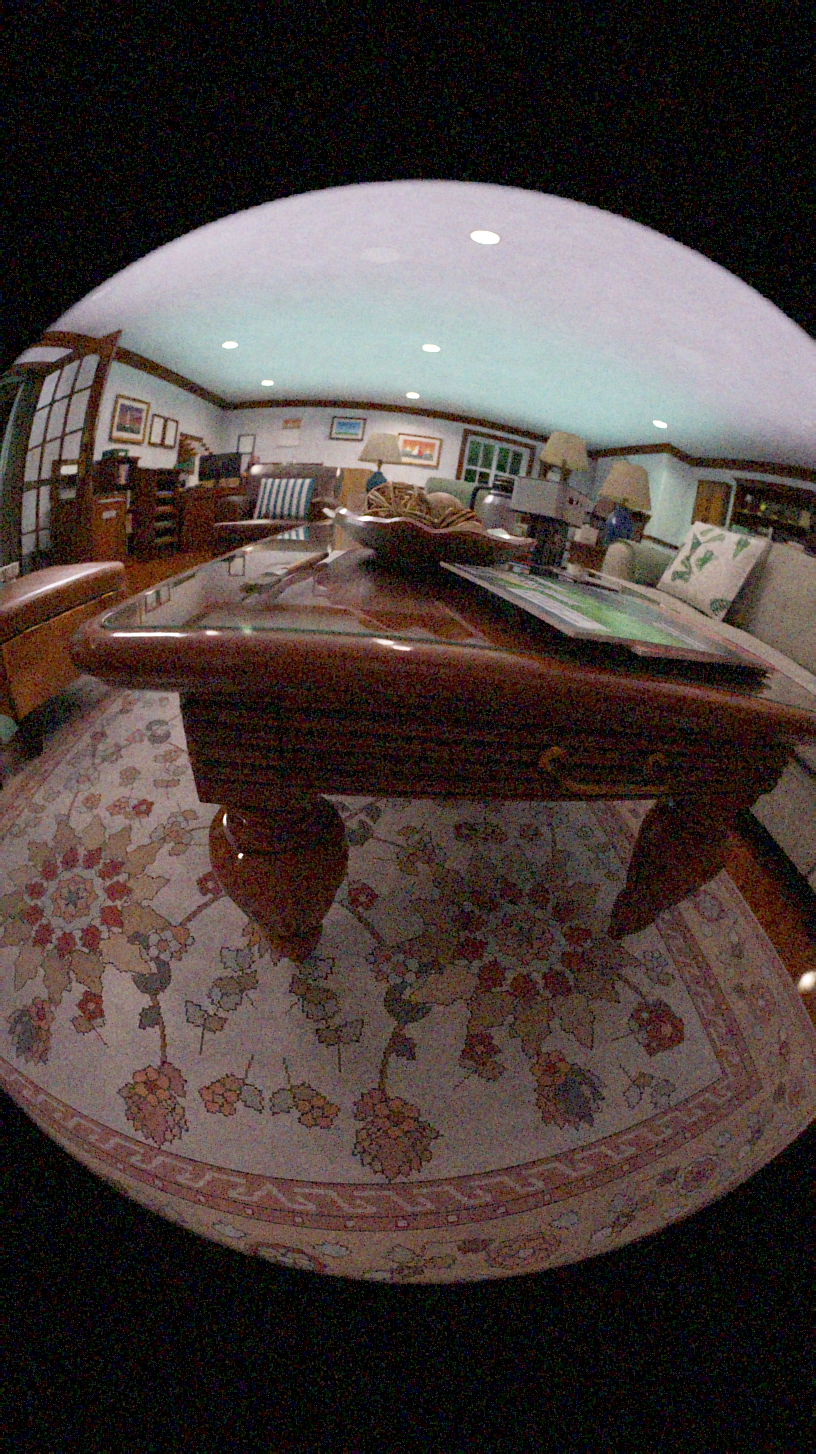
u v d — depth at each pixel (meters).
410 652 0.187
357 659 0.181
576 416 3.951
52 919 0.420
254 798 0.316
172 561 3.281
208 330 1.860
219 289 1.193
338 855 0.375
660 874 0.475
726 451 2.957
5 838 0.497
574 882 0.727
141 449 2.916
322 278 1.339
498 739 0.282
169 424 3.227
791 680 0.391
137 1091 0.260
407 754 0.281
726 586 1.281
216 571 0.339
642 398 2.639
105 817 0.648
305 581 0.335
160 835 0.655
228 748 0.264
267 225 0.512
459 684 0.191
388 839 0.770
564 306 1.453
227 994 0.440
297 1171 0.239
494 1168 0.270
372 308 1.872
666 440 3.590
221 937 0.517
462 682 0.190
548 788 0.314
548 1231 0.158
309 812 0.355
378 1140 0.301
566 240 0.664
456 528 0.328
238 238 0.573
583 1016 0.479
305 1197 0.204
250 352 2.609
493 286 1.391
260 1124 0.287
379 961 0.542
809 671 1.016
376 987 0.503
